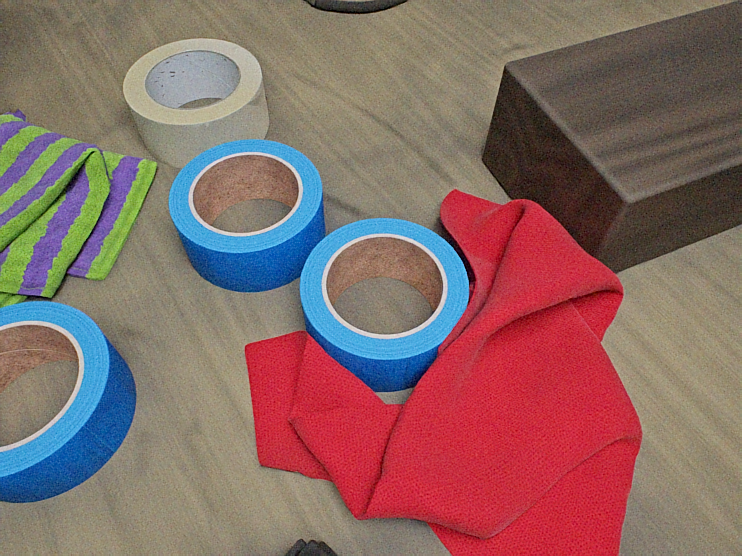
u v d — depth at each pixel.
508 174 0.471
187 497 0.343
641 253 0.426
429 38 0.608
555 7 0.645
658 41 0.442
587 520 0.329
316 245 0.430
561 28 0.623
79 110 0.534
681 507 0.345
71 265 0.428
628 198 0.351
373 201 0.477
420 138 0.521
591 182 0.376
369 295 0.425
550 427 0.343
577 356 0.373
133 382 0.379
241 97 0.472
